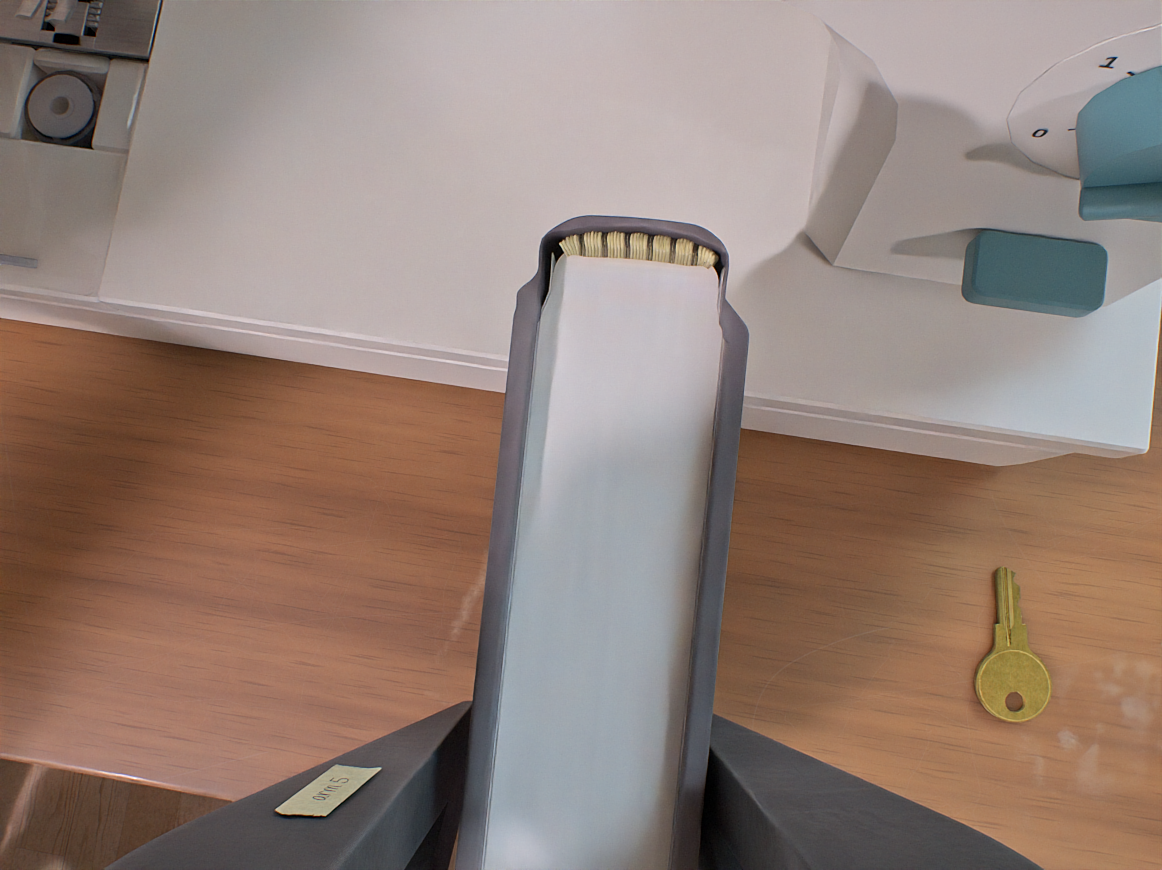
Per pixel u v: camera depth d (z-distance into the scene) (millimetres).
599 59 276
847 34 147
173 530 342
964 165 185
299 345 300
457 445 341
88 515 344
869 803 94
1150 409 256
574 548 116
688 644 114
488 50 279
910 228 221
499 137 275
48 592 342
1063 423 257
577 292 120
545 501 117
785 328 264
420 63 279
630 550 115
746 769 105
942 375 260
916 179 195
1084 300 210
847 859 81
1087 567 324
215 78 282
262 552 339
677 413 117
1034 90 154
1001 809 316
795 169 269
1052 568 325
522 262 270
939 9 137
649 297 119
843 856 81
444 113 277
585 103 275
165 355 350
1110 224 201
